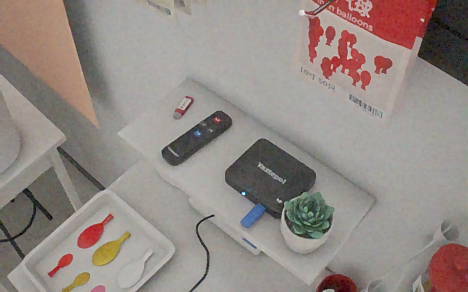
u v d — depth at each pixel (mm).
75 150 2115
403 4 456
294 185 837
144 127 954
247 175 852
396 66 511
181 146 905
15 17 1376
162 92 1169
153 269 1113
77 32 1303
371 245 952
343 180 872
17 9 1329
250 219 808
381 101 557
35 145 1449
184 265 1156
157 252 1174
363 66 537
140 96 1270
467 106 584
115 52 1212
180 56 1010
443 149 662
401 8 460
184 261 1163
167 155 892
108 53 1245
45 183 2254
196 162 902
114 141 1647
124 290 1111
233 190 864
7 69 2160
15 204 2180
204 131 925
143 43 1083
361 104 587
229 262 1160
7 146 1344
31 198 1964
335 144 838
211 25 870
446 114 620
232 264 1157
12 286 1920
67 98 1483
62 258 1156
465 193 678
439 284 624
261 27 781
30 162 1410
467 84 540
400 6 459
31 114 1528
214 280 1132
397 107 591
